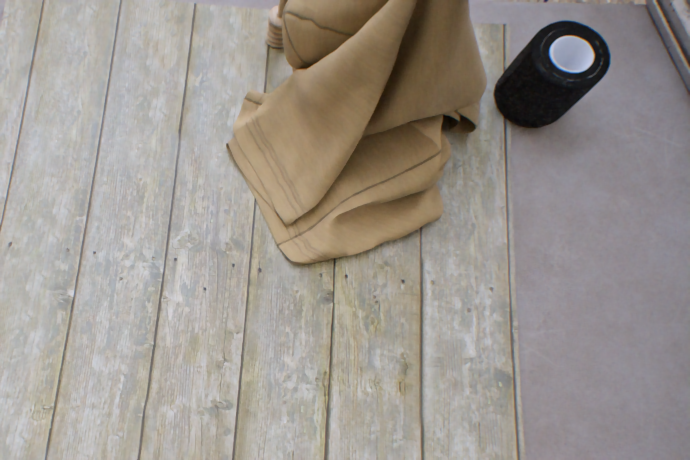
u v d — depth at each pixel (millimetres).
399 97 417
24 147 504
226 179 498
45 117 512
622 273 479
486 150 506
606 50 474
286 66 528
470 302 469
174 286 471
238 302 468
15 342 458
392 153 466
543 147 509
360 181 466
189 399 446
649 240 486
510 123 513
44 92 519
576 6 548
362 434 440
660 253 483
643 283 476
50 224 485
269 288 471
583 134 512
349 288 471
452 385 451
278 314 465
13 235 482
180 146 506
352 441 439
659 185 499
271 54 531
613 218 491
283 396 447
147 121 512
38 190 494
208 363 454
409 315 466
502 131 510
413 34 390
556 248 484
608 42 537
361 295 470
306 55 461
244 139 498
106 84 522
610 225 490
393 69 417
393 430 441
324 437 439
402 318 465
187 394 447
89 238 482
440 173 484
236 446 437
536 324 467
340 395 448
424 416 444
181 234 484
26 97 518
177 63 528
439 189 496
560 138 511
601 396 452
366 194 460
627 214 492
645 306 471
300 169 486
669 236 487
